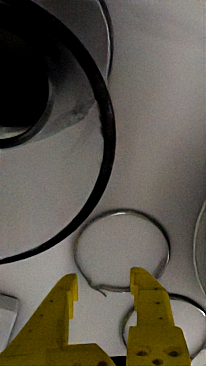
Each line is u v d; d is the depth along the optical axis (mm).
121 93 277
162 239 313
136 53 269
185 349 194
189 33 264
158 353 193
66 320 244
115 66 271
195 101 279
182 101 279
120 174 296
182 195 301
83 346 200
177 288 327
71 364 191
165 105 280
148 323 228
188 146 289
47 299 247
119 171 295
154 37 265
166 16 261
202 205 283
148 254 317
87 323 339
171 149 290
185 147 289
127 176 297
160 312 234
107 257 319
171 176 296
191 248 315
